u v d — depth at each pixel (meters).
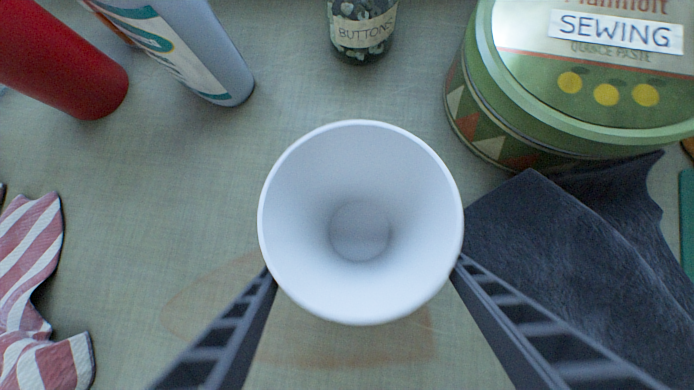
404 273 0.102
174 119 0.227
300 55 0.229
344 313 0.076
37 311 0.200
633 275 0.141
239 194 0.205
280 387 0.171
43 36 0.175
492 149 0.172
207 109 0.226
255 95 0.224
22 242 0.208
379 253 0.178
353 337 0.173
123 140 0.227
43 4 0.277
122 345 0.187
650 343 0.145
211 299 0.188
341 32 0.185
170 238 0.202
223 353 0.056
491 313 0.059
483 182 0.187
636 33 0.131
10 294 0.194
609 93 0.126
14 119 0.245
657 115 0.121
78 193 0.220
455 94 0.178
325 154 0.104
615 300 0.147
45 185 0.225
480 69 0.143
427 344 0.168
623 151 0.128
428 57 0.215
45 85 0.189
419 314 0.172
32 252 0.206
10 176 0.231
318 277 0.104
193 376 0.059
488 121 0.156
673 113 0.121
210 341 0.064
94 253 0.206
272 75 0.227
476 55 0.144
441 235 0.087
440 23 0.221
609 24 0.133
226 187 0.207
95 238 0.209
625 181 0.167
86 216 0.214
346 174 0.132
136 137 0.227
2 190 0.225
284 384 0.171
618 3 0.136
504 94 0.134
